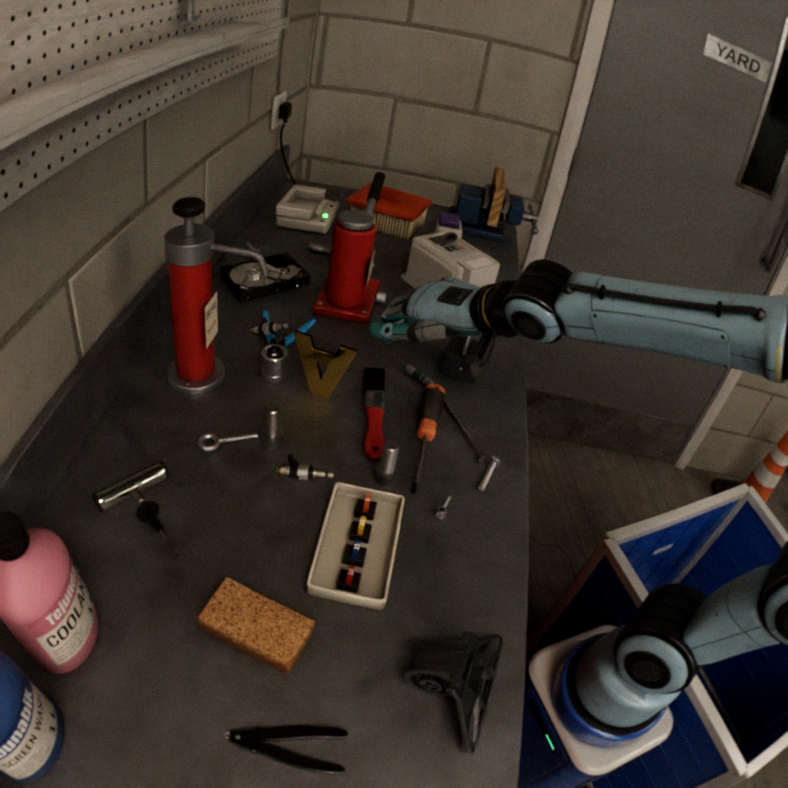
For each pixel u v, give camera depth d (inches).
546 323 25.18
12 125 13.15
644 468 86.70
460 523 29.98
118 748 18.37
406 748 20.70
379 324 33.33
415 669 21.61
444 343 41.50
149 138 30.39
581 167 62.15
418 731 21.35
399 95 60.16
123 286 32.51
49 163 20.57
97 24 19.90
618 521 77.95
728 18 46.63
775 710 42.00
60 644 18.85
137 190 31.06
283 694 21.79
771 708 42.53
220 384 35.09
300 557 27.08
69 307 27.11
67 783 16.54
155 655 21.94
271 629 22.85
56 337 26.39
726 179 58.97
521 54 55.01
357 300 41.51
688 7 47.20
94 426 30.89
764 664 44.23
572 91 56.13
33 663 20.06
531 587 68.33
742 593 22.79
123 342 32.59
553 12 51.23
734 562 48.80
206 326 31.93
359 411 35.14
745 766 27.29
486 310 27.89
